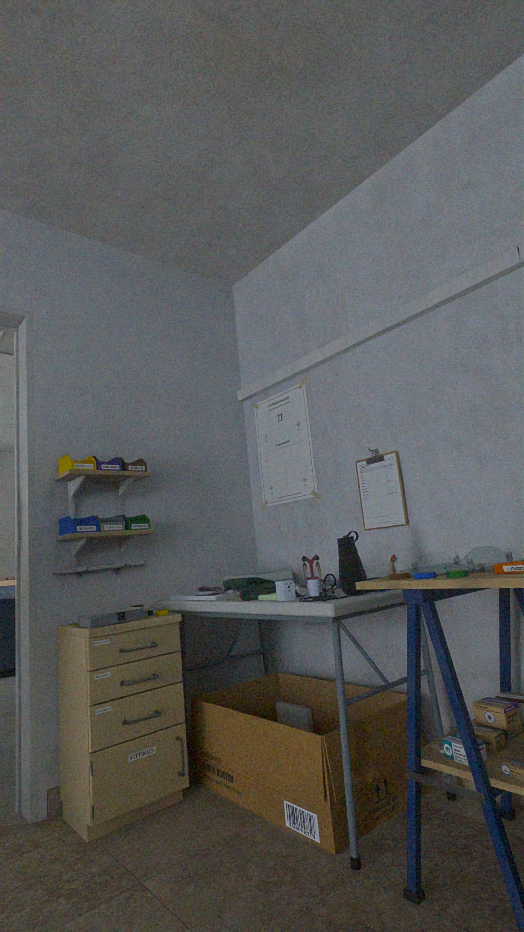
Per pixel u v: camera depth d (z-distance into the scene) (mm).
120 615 1898
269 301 2819
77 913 1372
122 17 1545
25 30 1557
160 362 2659
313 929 1230
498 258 1781
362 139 2088
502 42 1740
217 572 2620
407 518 2068
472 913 1234
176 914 1329
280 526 2667
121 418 2450
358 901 1311
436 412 1987
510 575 1168
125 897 1418
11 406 4883
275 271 2790
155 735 1886
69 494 2205
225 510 2732
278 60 1723
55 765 1973
